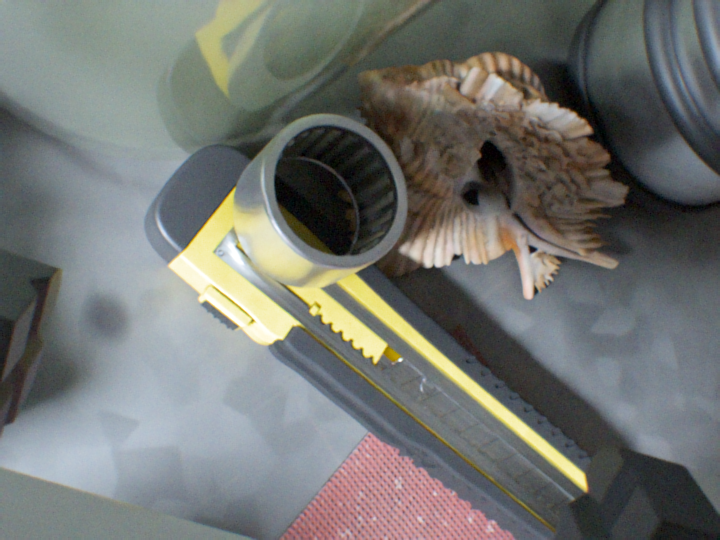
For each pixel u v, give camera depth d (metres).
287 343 0.183
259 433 0.191
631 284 0.244
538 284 0.225
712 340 0.253
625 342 0.239
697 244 0.257
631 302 0.242
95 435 0.177
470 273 0.221
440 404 0.197
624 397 0.236
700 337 0.252
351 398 0.187
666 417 0.241
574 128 0.182
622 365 0.238
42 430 0.173
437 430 0.195
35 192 0.179
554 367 0.228
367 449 0.198
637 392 0.238
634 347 0.240
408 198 0.196
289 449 0.194
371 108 0.190
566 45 0.248
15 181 0.178
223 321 0.182
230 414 0.189
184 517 0.182
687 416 0.245
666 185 0.231
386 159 0.178
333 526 0.192
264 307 0.183
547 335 0.228
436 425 0.195
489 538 0.208
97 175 0.185
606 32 0.229
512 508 0.197
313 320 0.188
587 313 0.235
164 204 0.177
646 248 0.248
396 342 0.195
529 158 0.193
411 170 0.187
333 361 0.186
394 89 0.188
